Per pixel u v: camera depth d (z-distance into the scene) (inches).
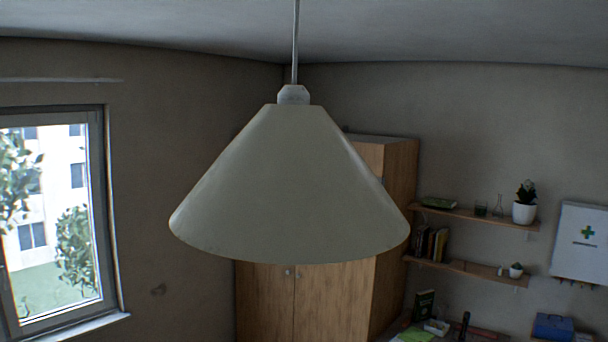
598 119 73.47
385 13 51.30
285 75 126.92
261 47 89.39
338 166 16.93
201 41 80.69
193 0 46.86
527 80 82.89
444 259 97.95
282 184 15.85
